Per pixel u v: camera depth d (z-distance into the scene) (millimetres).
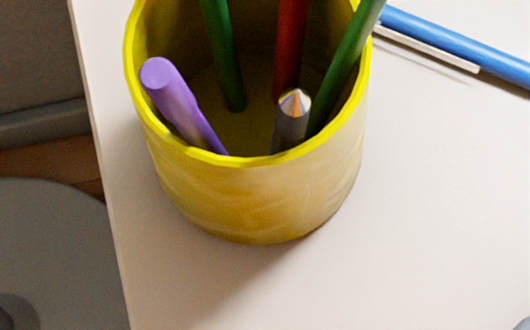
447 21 576
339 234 553
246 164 459
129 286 550
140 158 564
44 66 1222
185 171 483
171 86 399
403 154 561
